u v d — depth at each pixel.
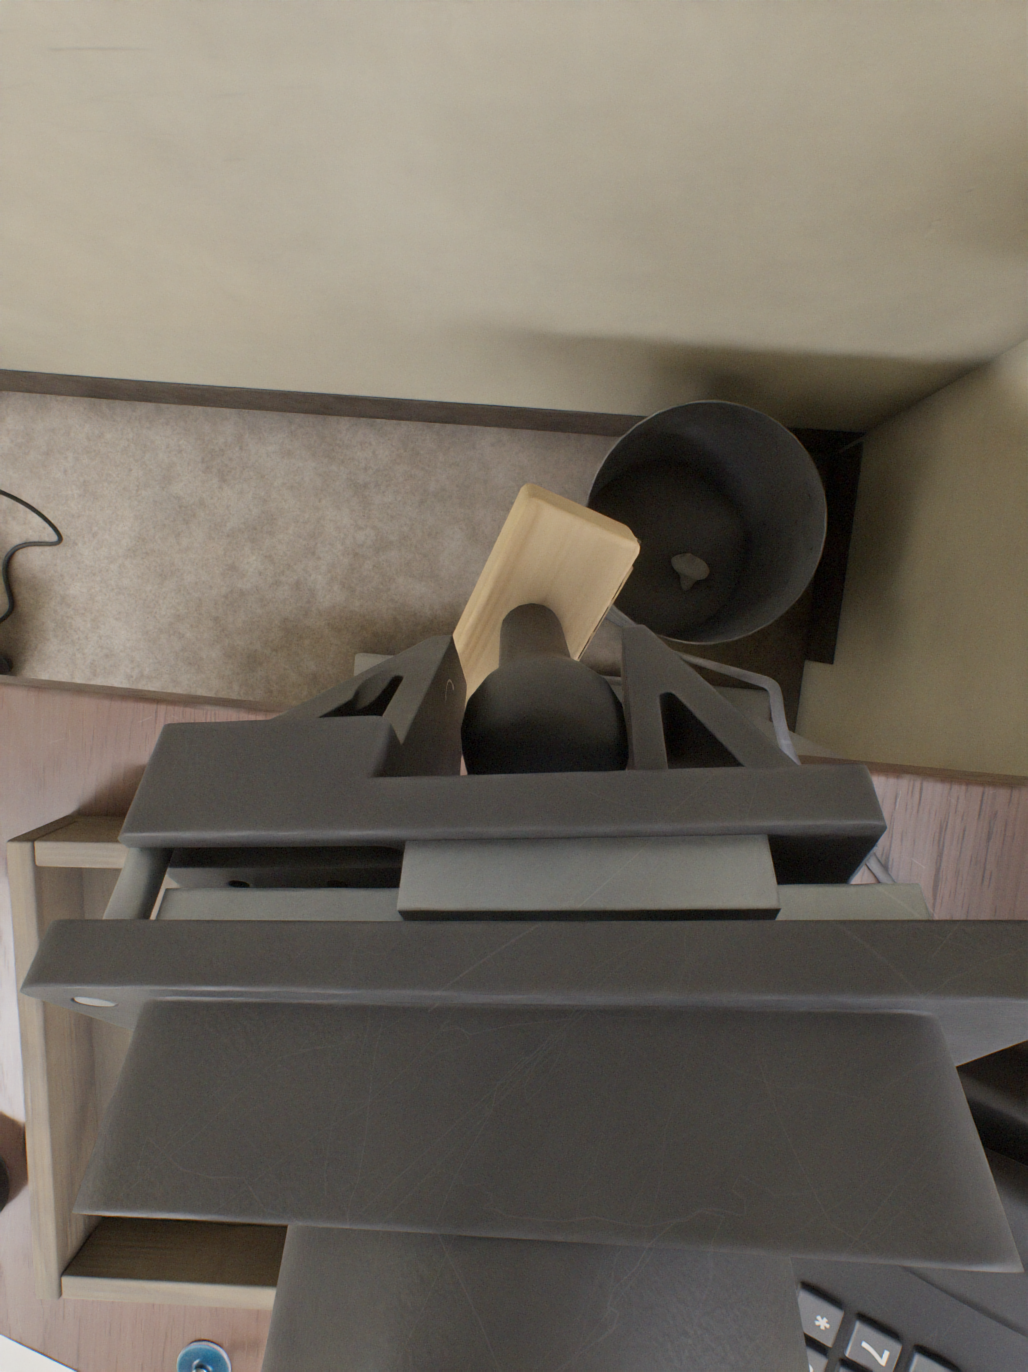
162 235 0.529
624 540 0.146
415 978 0.066
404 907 0.073
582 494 0.993
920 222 0.432
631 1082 0.061
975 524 0.621
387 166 0.421
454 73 0.344
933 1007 0.061
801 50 0.314
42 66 0.367
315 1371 0.058
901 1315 0.253
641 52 0.322
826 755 0.539
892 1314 0.254
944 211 0.419
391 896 0.079
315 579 1.030
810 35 0.307
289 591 1.034
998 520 0.590
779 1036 0.062
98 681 1.067
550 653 0.124
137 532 1.040
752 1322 0.060
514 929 0.067
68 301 0.675
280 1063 0.066
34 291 0.660
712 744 0.109
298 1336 0.062
